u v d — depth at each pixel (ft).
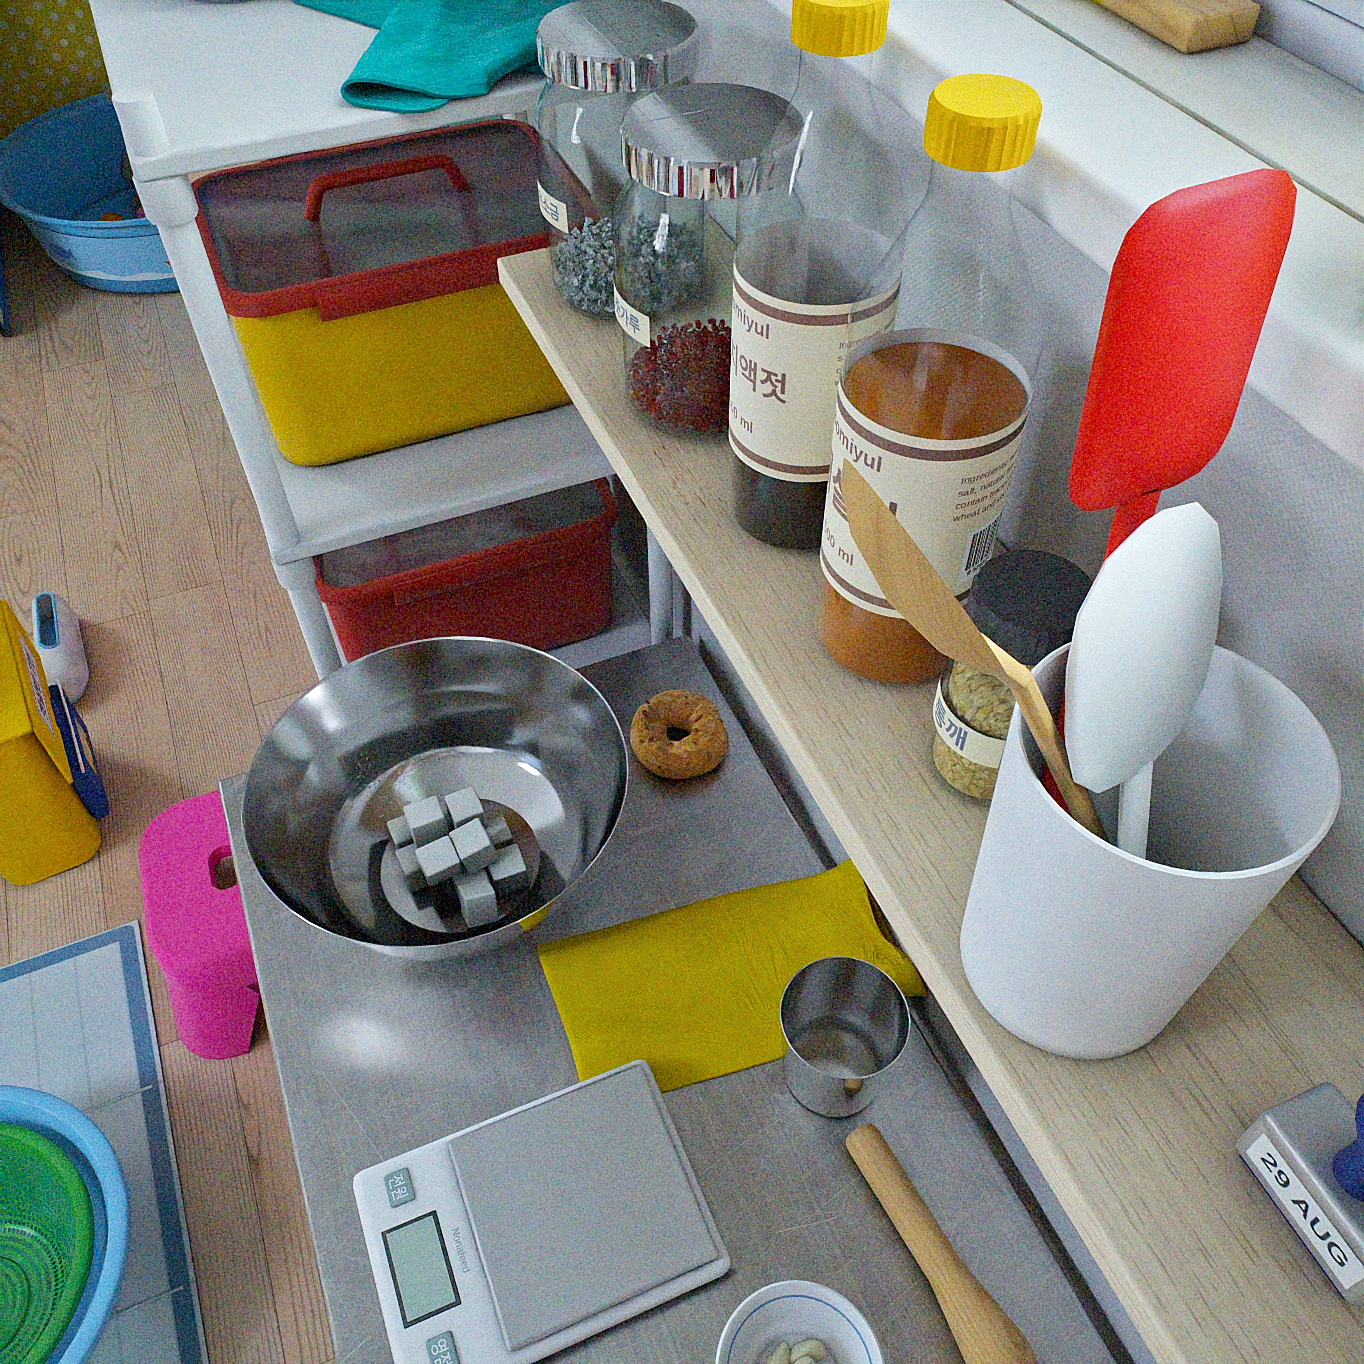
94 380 7.203
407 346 2.989
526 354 3.145
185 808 4.447
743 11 2.220
